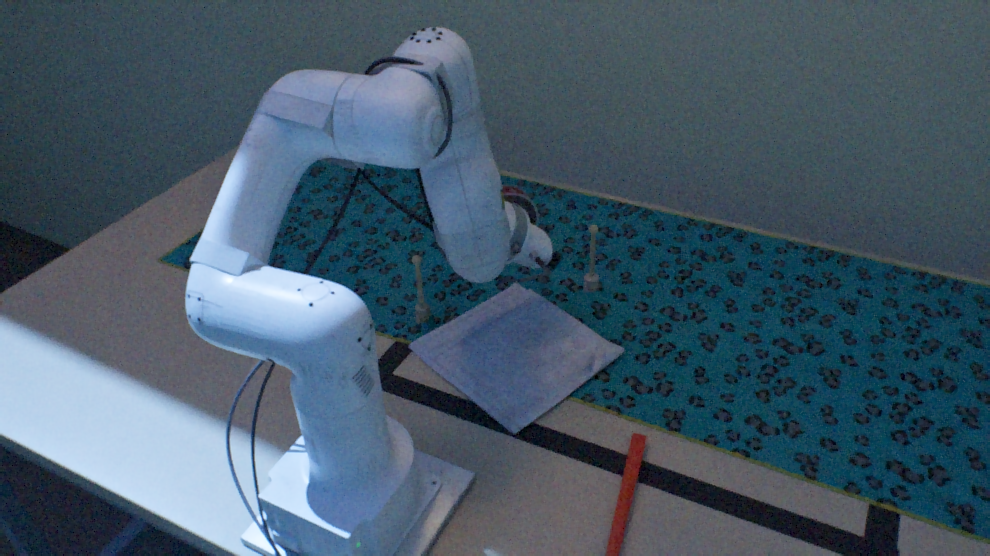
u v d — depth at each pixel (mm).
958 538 773
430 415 926
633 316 1058
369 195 1333
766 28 1124
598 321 1051
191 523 815
